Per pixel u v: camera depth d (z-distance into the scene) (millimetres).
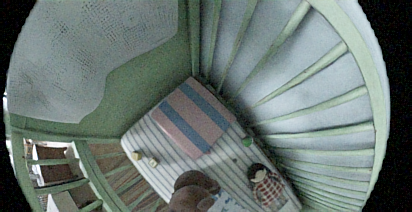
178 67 468
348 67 60
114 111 367
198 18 281
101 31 126
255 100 396
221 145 449
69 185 123
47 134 125
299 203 349
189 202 203
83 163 223
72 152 798
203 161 435
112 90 290
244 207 373
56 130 164
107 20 116
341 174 117
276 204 364
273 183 364
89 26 101
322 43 89
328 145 169
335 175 146
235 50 257
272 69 238
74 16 64
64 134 199
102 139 398
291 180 433
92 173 232
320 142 198
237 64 342
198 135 404
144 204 711
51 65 69
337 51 58
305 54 136
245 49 267
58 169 491
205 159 437
